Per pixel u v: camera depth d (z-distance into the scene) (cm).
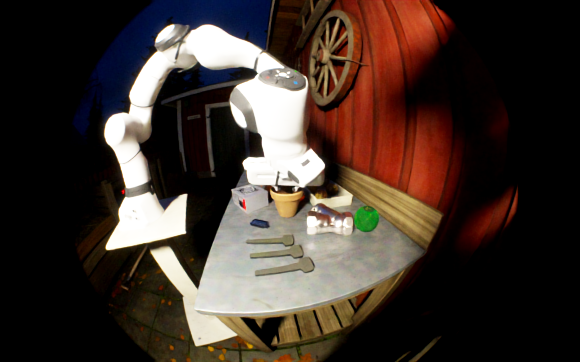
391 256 28.5
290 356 41.6
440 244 23.4
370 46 39.7
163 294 64.4
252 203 52.0
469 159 16.0
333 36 53.2
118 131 19.2
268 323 49.9
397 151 40.4
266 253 32.1
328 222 37.5
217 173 384.5
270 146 24.4
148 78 23.0
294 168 26.0
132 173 28.7
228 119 346.8
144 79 22.1
